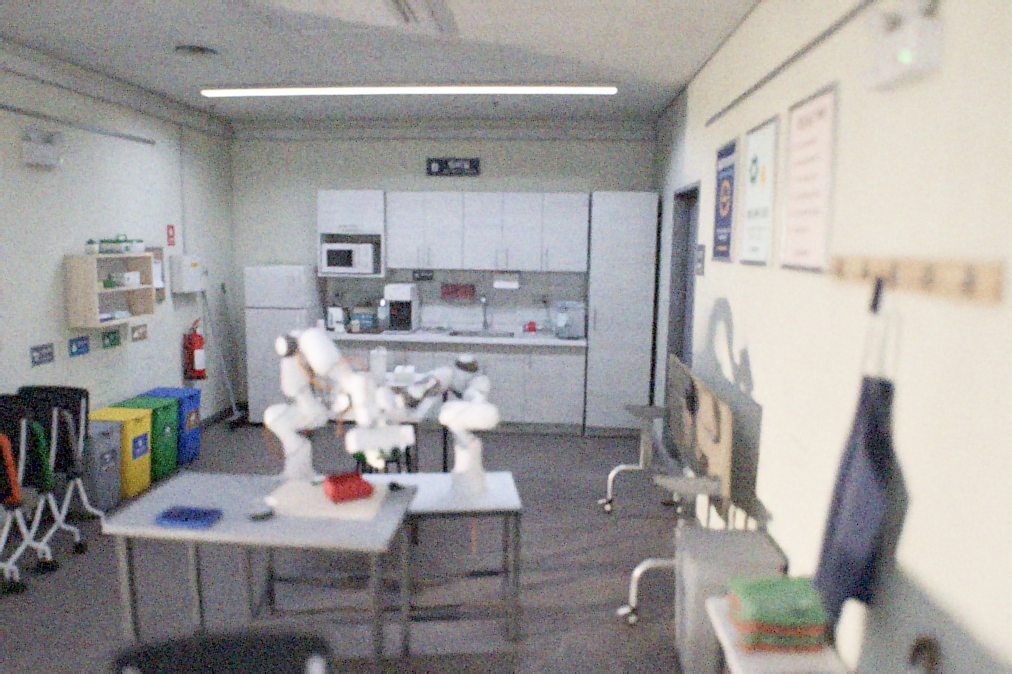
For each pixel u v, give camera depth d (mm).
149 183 5098
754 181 3063
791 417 2547
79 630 2839
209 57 4081
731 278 3463
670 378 4170
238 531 2240
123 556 2297
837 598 1791
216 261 6206
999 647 1295
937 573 1533
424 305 6478
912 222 1698
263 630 1427
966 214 1465
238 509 2424
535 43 3778
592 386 5891
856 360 2008
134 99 4780
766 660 1995
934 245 1594
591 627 2990
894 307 1785
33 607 2999
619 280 5751
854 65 2043
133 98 4768
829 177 2196
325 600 3175
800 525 2414
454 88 4733
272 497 2536
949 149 1532
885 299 1836
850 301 2060
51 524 3899
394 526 2314
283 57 4113
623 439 5920
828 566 1893
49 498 3382
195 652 1408
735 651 2043
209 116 5973
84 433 3658
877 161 1893
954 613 1456
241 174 6430
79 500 3991
